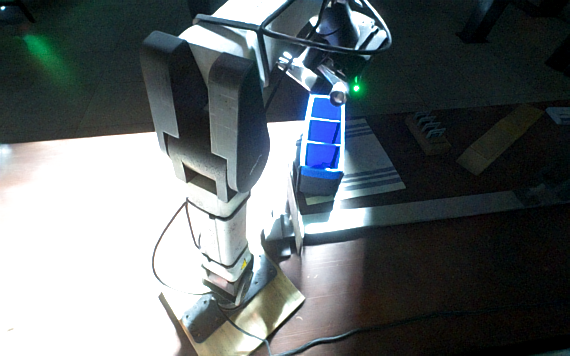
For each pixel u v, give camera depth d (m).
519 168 0.744
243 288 0.413
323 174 0.569
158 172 0.706
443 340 0.490
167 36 0.184
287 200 0.663
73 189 0.668
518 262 0.582
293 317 0.507
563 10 3.319
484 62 2.692
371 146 0.780
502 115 0.880
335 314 0.512
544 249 0.601
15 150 0.740
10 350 0.466
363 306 0.522
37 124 2.010
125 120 2.059
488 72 2.584
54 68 2.454
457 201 0.640
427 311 0.519
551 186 0.586
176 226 0.614
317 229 0.588
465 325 0.506
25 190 0.663
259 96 0.192
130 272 0.550
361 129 0.822
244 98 0.173
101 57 2.583
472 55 2.770
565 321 0.514
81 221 0.614
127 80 2.369
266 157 0.258
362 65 0.422
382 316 0.512
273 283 0.530
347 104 2.239
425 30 3.085
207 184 0.260
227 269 0.363
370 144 0.785
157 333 0.486
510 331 0.502
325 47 0.199
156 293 0.527
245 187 0.239
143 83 2.348
